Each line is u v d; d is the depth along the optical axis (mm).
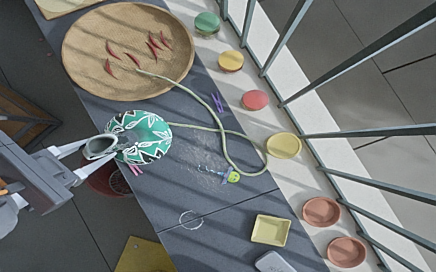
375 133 469
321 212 938
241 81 984
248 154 961
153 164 957
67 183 447
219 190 950
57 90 1890
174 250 931
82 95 979
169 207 944
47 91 1890
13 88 1891
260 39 998
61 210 1818
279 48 669
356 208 806
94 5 1009
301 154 961
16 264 1787
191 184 951
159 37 993
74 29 966
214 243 934
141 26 997
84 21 973
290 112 942
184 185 951
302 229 938
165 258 1780
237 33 979
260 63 958
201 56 992
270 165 958
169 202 946
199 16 907
